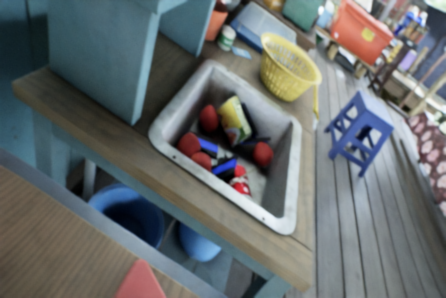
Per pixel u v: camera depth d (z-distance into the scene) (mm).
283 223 519
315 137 2585
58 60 474
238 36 1000
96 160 494
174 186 460
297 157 686
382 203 2381
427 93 5523
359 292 1608
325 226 1832
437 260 2196
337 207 2048
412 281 1903
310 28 1550
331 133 2550
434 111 6050
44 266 220
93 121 466
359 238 1929
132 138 482
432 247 2279
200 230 504
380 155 3014
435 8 7261
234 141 756
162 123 534
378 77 4337
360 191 2330
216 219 458
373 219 2161
